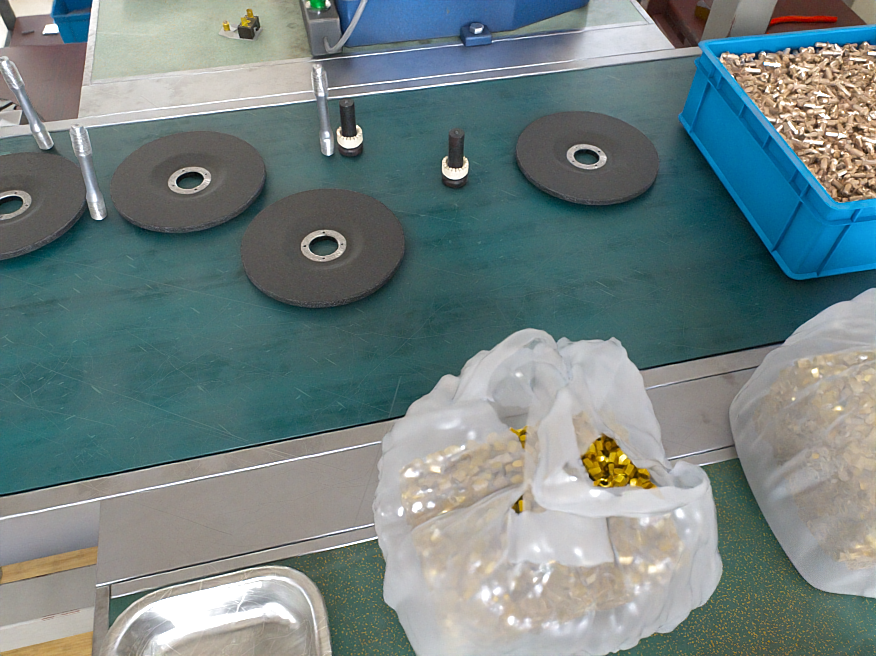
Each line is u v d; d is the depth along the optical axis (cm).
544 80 70.7
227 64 71.2
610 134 63.7
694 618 38.5
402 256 54.0
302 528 41.0
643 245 56.4
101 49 72.4
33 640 45.9
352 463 43.7
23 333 49.5
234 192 57.7
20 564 92.4
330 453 44.2
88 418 45.4
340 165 61.7
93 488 42.3
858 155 52.8
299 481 42.9
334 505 41.9
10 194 57.5
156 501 41.8
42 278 52.7
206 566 39.5
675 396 47.3
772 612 38.8
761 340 50.6
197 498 42.0
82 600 44.6
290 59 71.9
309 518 41.4
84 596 44.7
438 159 62.6
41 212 55.7
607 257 55.5
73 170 58.9
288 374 47.8
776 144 53.1
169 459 43.7
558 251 55.8
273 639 37.2
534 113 67.2
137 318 50.6
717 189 60.9
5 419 45.2
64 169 59.0
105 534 40.5
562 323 51.2
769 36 61.5
